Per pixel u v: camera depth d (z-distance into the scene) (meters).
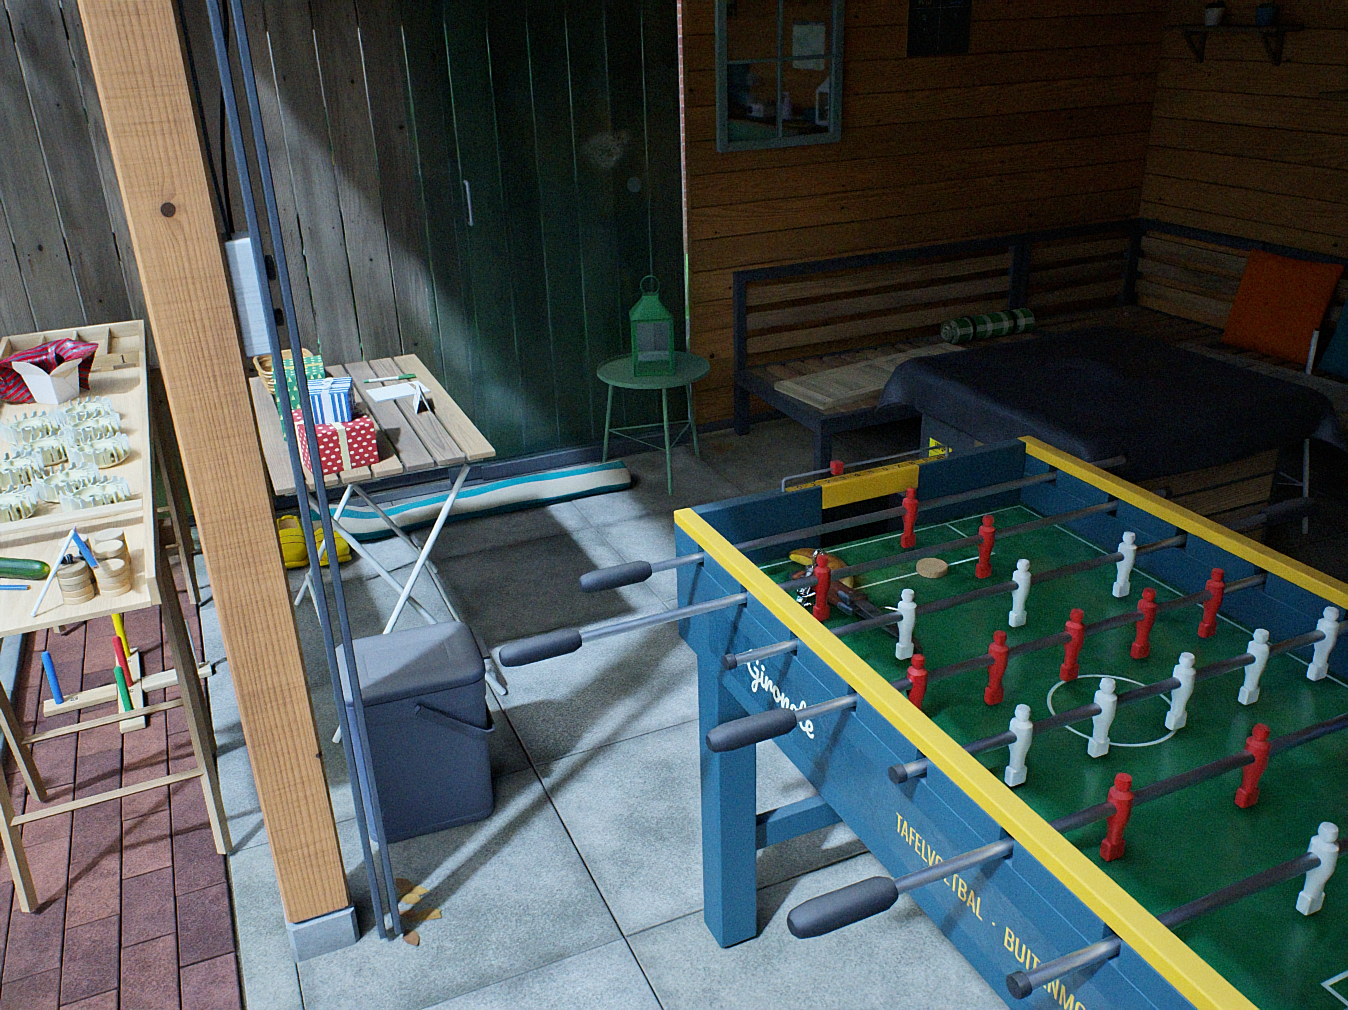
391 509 3.914
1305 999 1.087
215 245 1.659
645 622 1.618
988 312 5.017
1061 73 4.815
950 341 4.819
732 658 1.513
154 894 2.365
